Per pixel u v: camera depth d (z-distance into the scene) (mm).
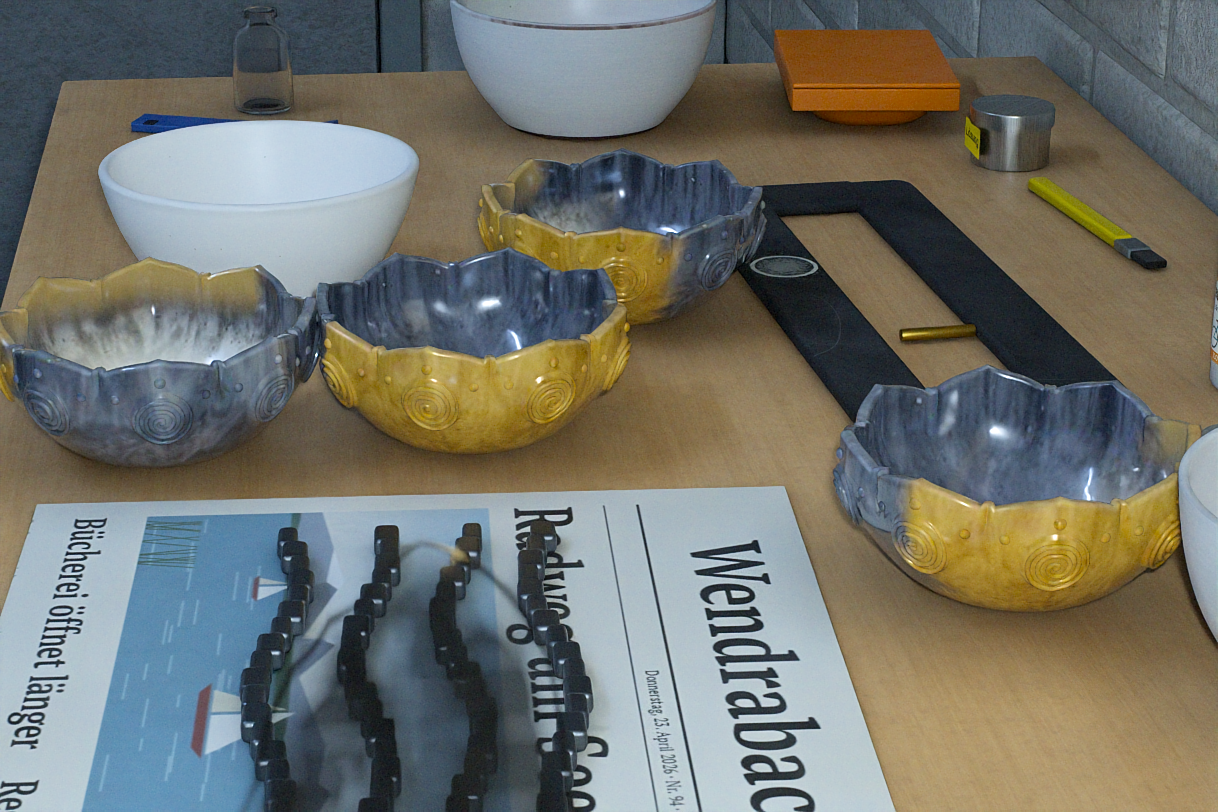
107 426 967
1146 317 1173
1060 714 824
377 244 1139
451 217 1306
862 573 920
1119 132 1461
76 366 958
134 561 919
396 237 1275
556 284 1067
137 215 1114
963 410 954
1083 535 846
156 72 2729
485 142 1434
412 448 1025
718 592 898
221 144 1214
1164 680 846
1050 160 1407
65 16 2695
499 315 1082
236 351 1060
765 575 911
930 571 867
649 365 1112
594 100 1410
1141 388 1091
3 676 837
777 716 816
